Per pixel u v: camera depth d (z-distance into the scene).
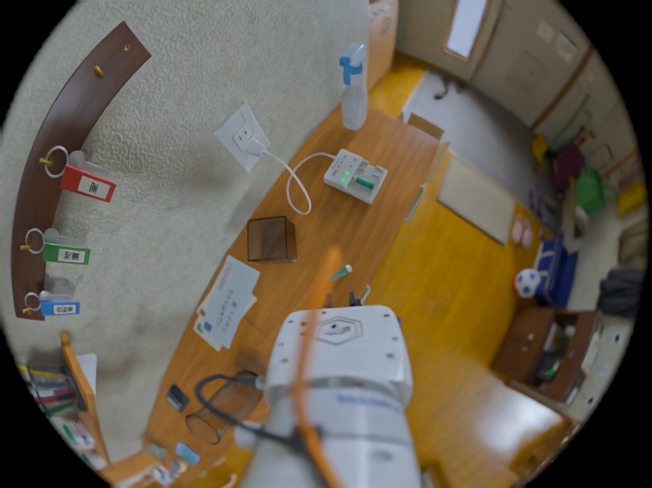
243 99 0.256
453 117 1.392
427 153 0.443
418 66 1.591
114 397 0.190
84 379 0.076
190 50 0.137
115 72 0.077
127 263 0.207
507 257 1.080
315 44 0.288
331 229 0.430
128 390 0.243
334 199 0.444
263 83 0.266
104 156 0.122
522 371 0.559
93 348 0.152
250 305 0.411
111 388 0.185
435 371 0.988
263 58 0.230
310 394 0.073
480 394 0.851
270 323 0.400
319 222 0.437
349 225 0.427
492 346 0.947
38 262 0.057
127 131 0.135
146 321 0.278
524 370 0.549
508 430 0.592
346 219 0.431
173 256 0.296
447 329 1.050
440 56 1.367
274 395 0.095
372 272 0.399
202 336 0.407
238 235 0.458
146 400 0.322
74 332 0.115
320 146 0.481
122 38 0.057
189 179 0.256
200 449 0.310
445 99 1.447
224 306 0.415
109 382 0.182
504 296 1.020
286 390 0.088
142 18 0.061
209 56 0.163
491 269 1.086
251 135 0.311
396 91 1.518
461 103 1.421
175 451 0.299
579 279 0.567
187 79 0.162
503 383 0.823
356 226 0.425
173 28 0.099
